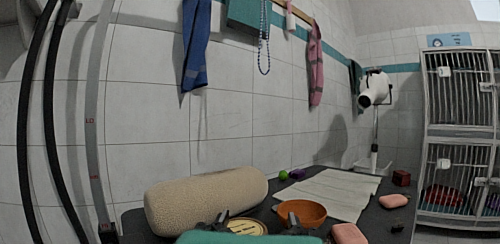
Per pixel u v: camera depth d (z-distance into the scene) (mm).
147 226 361
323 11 1313
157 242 308
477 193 562
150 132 559
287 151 1005
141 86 533
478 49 488
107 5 235
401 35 1413
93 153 244
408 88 1429
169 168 601
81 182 401
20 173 180
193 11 561
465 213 585
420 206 962
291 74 1014
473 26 663
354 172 813
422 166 917
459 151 951
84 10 369
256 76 846
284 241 87
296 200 448
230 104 760
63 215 340
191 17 560
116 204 473
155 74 561
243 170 481
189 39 573
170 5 568
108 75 460
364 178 700
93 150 244
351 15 1853
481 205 439
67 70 366
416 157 1359
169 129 601
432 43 887
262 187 474
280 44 953
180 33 606
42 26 207
